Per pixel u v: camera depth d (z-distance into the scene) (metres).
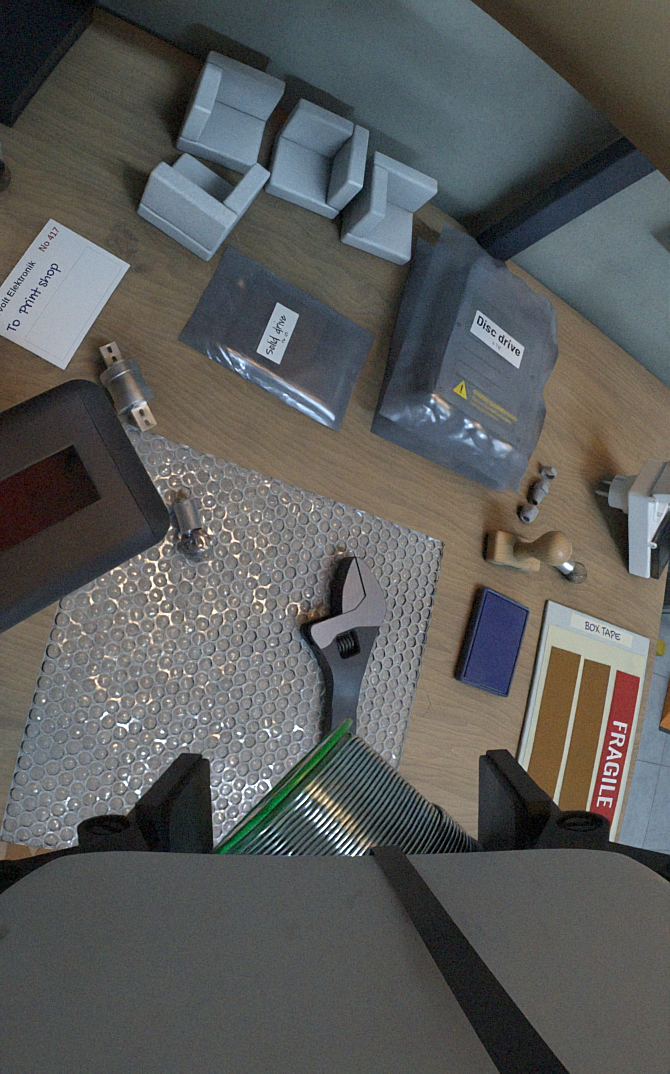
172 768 0.141
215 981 0.051
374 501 0.515
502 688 0.547
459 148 0.527
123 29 0.448
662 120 0.233
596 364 0.684
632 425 0.706
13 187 0.397
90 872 0.078
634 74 0.216
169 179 0.397
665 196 0.499
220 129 0.465
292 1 0.419
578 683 0.605
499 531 0.556
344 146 0.494
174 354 0.446
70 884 0.074
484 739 0.545
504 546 0.557
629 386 0.713
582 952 0.054
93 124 0.430
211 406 0.455
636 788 1.818
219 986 0.051
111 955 0.056
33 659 0.378
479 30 0.405
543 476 0.615
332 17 0.427
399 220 0.544
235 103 0.466
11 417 0.215
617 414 0.693
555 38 0.217
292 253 0.503
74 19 0.400
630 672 0.649
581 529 0.637
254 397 0.473
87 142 0.426
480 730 0.544
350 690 0.465
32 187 0.404
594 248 0.595
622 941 0.056
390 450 0.528
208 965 0.054
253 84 0.444
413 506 0.533
